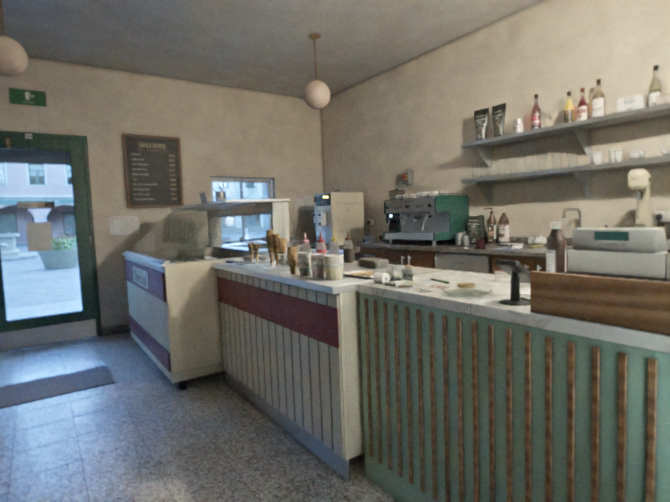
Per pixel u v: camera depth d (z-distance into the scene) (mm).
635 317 1009
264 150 5639
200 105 5128
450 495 1524
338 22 3684
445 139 4335
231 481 1940
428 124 4505
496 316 1308
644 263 1138
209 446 2252
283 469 2019
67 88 4333
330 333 1897
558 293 1157
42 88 4211
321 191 6187
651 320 982
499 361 1320
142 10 3337
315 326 1998
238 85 5297
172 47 4068
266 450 2192
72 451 2247
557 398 1176
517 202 3737
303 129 5976
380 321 1775
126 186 4669
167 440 2329
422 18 3667
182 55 4273
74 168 4396
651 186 2911
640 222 2730
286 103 5806
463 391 1443
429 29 3892
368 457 1910
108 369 3502
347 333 1879
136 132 4726
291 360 2234
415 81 4611
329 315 1893
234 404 2759
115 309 4662
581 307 1110
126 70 4621
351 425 1910
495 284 1715
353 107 5518
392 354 1728
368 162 5351
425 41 4162
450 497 1524
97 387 3133
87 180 4468
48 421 2607
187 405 2772
